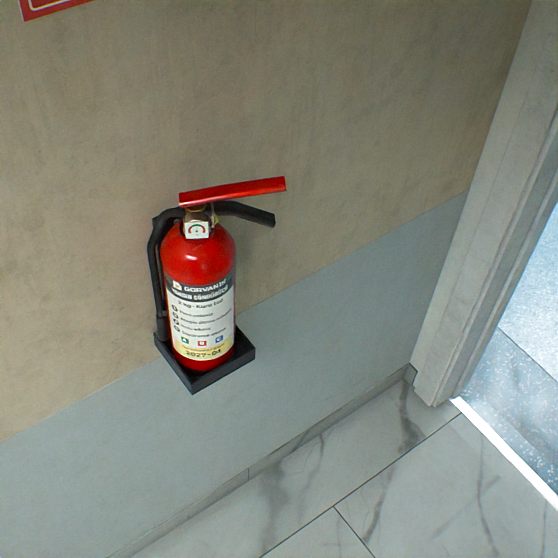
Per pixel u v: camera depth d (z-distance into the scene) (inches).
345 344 67.50
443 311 72.96
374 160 48.87
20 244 34.09
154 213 38.64
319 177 46.13
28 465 47.54
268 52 35.76
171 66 32.55
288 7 34.50
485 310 69.42
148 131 34.38
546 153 52.63
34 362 40.74
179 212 36.20
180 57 32.52
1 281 34.91
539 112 50.83
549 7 46.70
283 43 35.98
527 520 74.17
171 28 31.09
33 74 28.38
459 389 82.41
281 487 75.64
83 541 61.16
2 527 50.94
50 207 33.73
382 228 56.38
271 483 75.89
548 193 57.87
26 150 30.67
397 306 69.22
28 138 30.32
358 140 46.04
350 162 47.20
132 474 58.19
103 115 32.03
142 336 45.80
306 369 65.75
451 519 74.00
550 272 97.77
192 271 37.22
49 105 29.86
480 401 83.69
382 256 59.67
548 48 47.66
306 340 61.50
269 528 72.62
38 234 34.40
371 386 80.58
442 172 56.33
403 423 81.36
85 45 28.98
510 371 86.67
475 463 78.38
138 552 70.31
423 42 43.21
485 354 88.19
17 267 34.97
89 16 28.18
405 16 40.46
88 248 37.26
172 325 42.06
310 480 76.31
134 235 38.83
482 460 78.65
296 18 35.34
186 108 34.91
